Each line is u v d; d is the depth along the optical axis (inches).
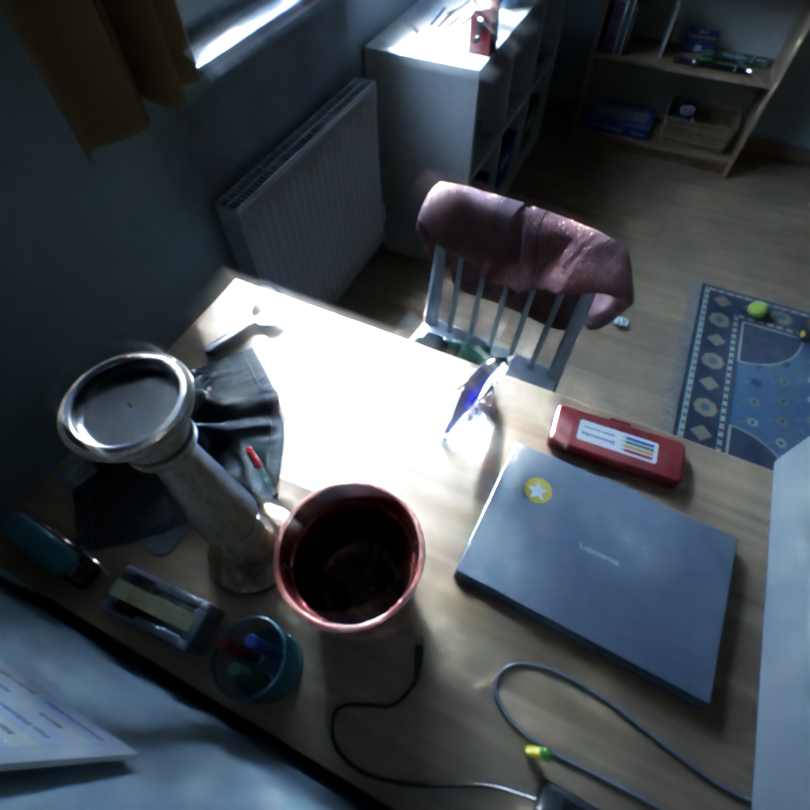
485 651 24.46
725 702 23.21
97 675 19.11
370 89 59.00
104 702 16.19
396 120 66.00
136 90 29.96
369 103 59.91
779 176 96.56
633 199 92.69
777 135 97.43
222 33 42.95
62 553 24.98
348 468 30.02
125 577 25.70
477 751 22.22
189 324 50.62
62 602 25.85
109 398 15.31
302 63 52.25
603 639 23.86
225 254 51.83
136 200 39.96
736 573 26.49
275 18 45.06
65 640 22.04
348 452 30.63
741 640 24.68
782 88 91.69
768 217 89.48
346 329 36.33
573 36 99.42
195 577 26.52
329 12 53.31
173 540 27.54
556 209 91.12
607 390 68.46
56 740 10.16
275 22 45.22
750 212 90.32
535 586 25.24
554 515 27.33
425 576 26.49
